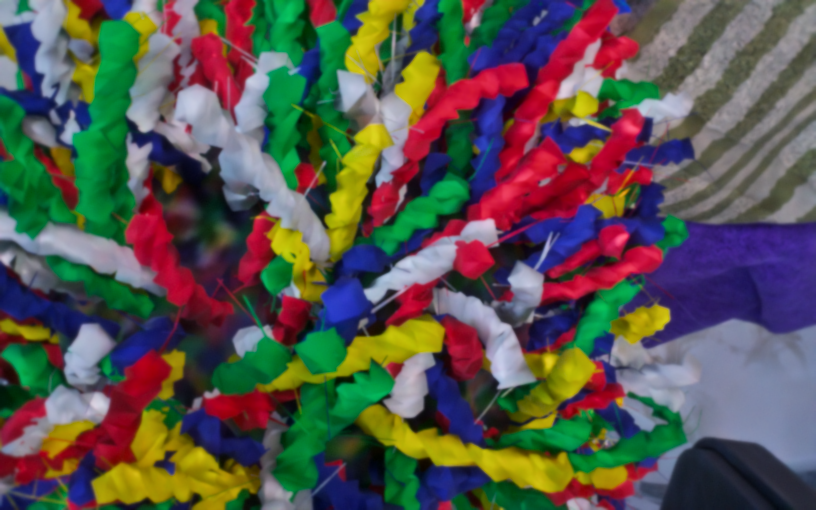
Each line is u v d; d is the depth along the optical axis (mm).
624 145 108
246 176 82
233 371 87
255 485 97
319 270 100
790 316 461
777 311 454
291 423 99
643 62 297
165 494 89
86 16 114
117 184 90
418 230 100
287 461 82
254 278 99
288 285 86
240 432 103
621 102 130
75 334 100
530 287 86
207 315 95
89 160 79
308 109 105
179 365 100
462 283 109
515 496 100
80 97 97
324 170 94
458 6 102
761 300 485
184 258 102
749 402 906
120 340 104
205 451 90
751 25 291
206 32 109
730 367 910
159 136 97
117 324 104
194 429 88
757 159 351
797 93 317
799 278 422
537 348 120
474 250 90
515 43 148
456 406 93
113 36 85
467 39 106
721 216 385
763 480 61
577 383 93
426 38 102
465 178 115
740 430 894
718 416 893
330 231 93
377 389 78
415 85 89
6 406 119
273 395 94
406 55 102
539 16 139
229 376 87
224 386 90
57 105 89
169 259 89
